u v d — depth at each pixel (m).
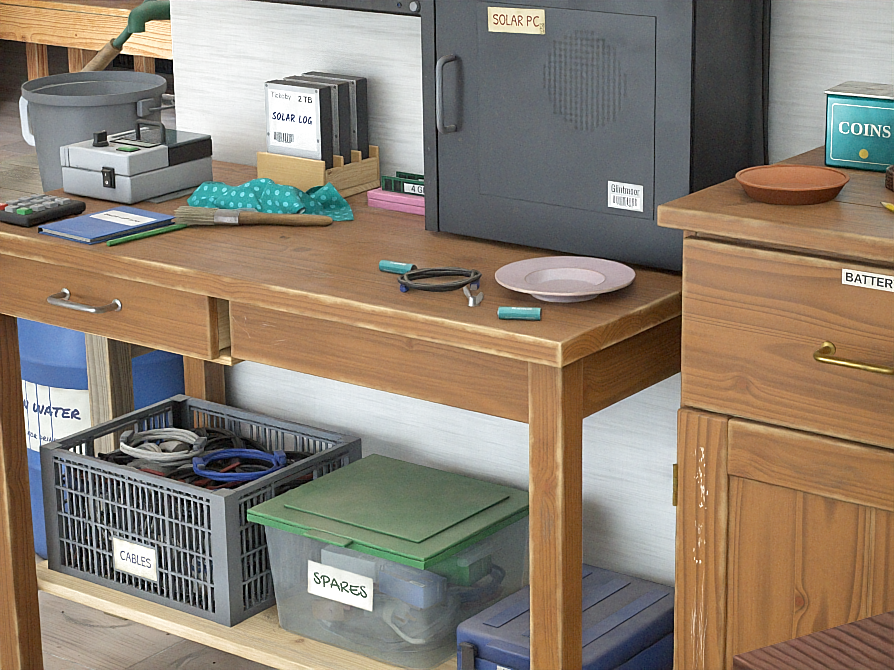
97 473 3.077
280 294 2.625
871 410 2.290
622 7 2.583
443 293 2.585
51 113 3.370
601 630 2.739
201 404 3.322
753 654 1.479
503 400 2.507
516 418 2.502
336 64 3.141
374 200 3.006
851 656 1.474
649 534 3.006
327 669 2.856
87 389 3.582
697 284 2.383
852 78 2.652
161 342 2.803
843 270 2.269
